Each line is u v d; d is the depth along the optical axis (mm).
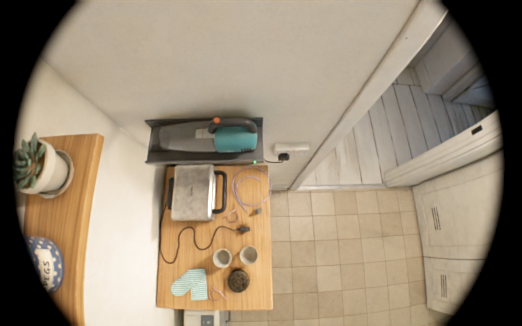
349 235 1745
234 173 1131
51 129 446
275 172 1369
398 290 1609
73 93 513
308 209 1808
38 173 316
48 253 305
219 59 460
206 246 1022
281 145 908
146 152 938
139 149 878
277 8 347
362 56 451
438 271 1485
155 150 694
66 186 364
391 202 1827
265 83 542
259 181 1119
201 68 485
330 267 1671
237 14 357
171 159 709
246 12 354
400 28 373
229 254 998
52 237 346
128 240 773
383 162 1937
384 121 2065
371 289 1617
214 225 1052
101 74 477
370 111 2096
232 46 427
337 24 376
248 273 988
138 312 790
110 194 680
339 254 1701
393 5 327
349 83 543
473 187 1215
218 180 1119
